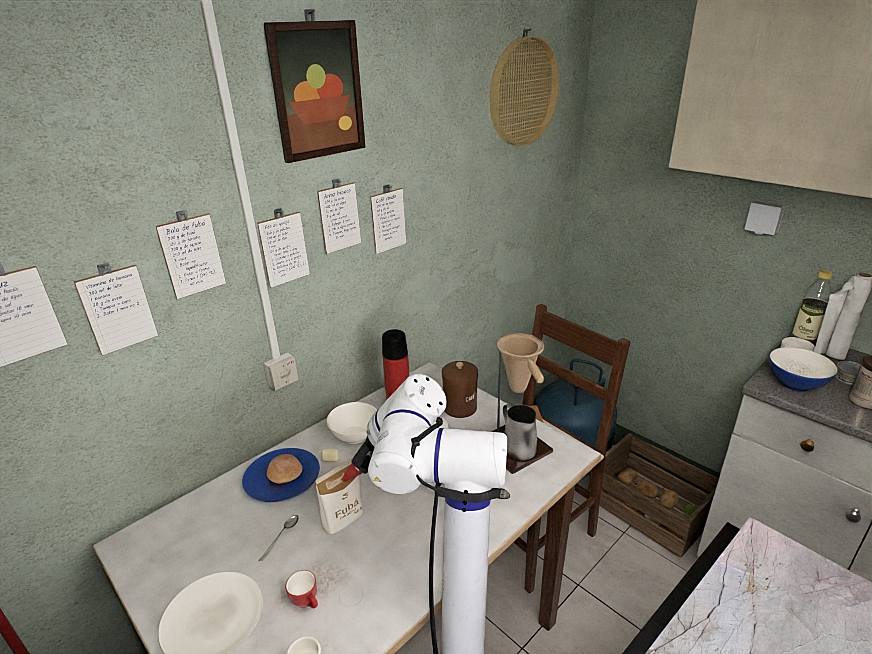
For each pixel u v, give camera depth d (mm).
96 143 1067
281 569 1231
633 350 2406
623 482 2426
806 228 1772
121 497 1344
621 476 2428
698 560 1228
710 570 1202
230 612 1137
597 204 2277
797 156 1455
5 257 1026
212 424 1456
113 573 1234
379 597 1164
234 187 1287
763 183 1814
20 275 1047
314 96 1342
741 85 1488
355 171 1509
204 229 1264
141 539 1314
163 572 1232
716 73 1520
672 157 1686
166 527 1343
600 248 2341
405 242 1718
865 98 1315
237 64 1201
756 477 1734
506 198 2010
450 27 1575
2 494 1155
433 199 1752
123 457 1314
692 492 2315
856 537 1579
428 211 1754
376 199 1585
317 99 1350
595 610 1938
